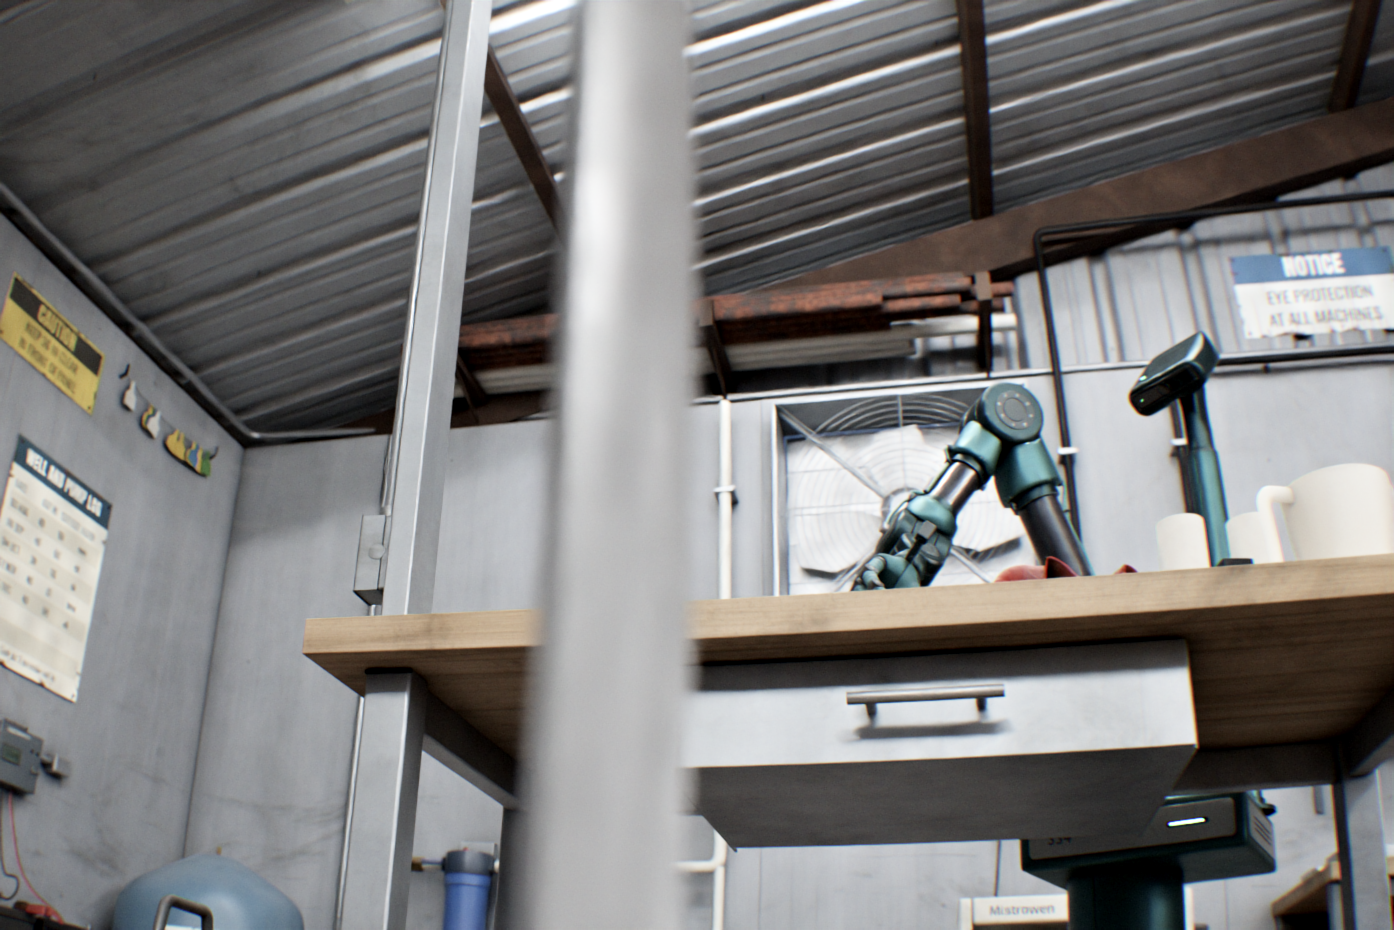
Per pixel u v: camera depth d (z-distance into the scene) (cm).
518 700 143.5
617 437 23.5
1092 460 361.0
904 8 335.6
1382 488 114.8
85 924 355.1
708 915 346.0
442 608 412.2
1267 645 113.5
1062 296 395.4
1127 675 111.8
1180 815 158.7
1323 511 115.9
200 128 343.1
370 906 126.1
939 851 332.2
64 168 342.8
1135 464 355.9
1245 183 379.4
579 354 24.1
